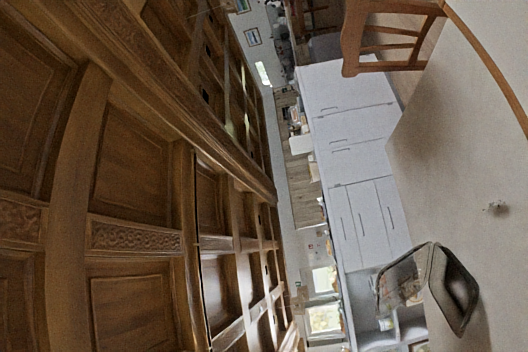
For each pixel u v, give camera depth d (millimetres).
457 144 456
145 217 2112
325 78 2341
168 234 2156
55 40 1132
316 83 2336
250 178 5341
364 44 2818
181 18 3254
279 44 7556
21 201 782
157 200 2380
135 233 1699
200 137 3209
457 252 502
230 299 3481
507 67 249
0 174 764
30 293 762
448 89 443
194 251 2537
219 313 3019
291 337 5554
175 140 2893
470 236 441
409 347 1489
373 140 2015
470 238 441
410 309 1801
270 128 9477
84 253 1142
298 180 4864
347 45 808
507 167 306
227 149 4040
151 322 1714
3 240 629
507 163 305
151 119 2377
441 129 514
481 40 286
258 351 3926
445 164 525
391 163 950
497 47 256
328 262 7314
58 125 1210
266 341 4443
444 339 558
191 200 2776
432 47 1395
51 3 904
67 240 1039
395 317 1486
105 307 1300
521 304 260
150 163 2384
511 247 303
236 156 4475
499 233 338
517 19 199
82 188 1254
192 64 3522
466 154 428
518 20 198
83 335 899
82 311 969
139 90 1944
